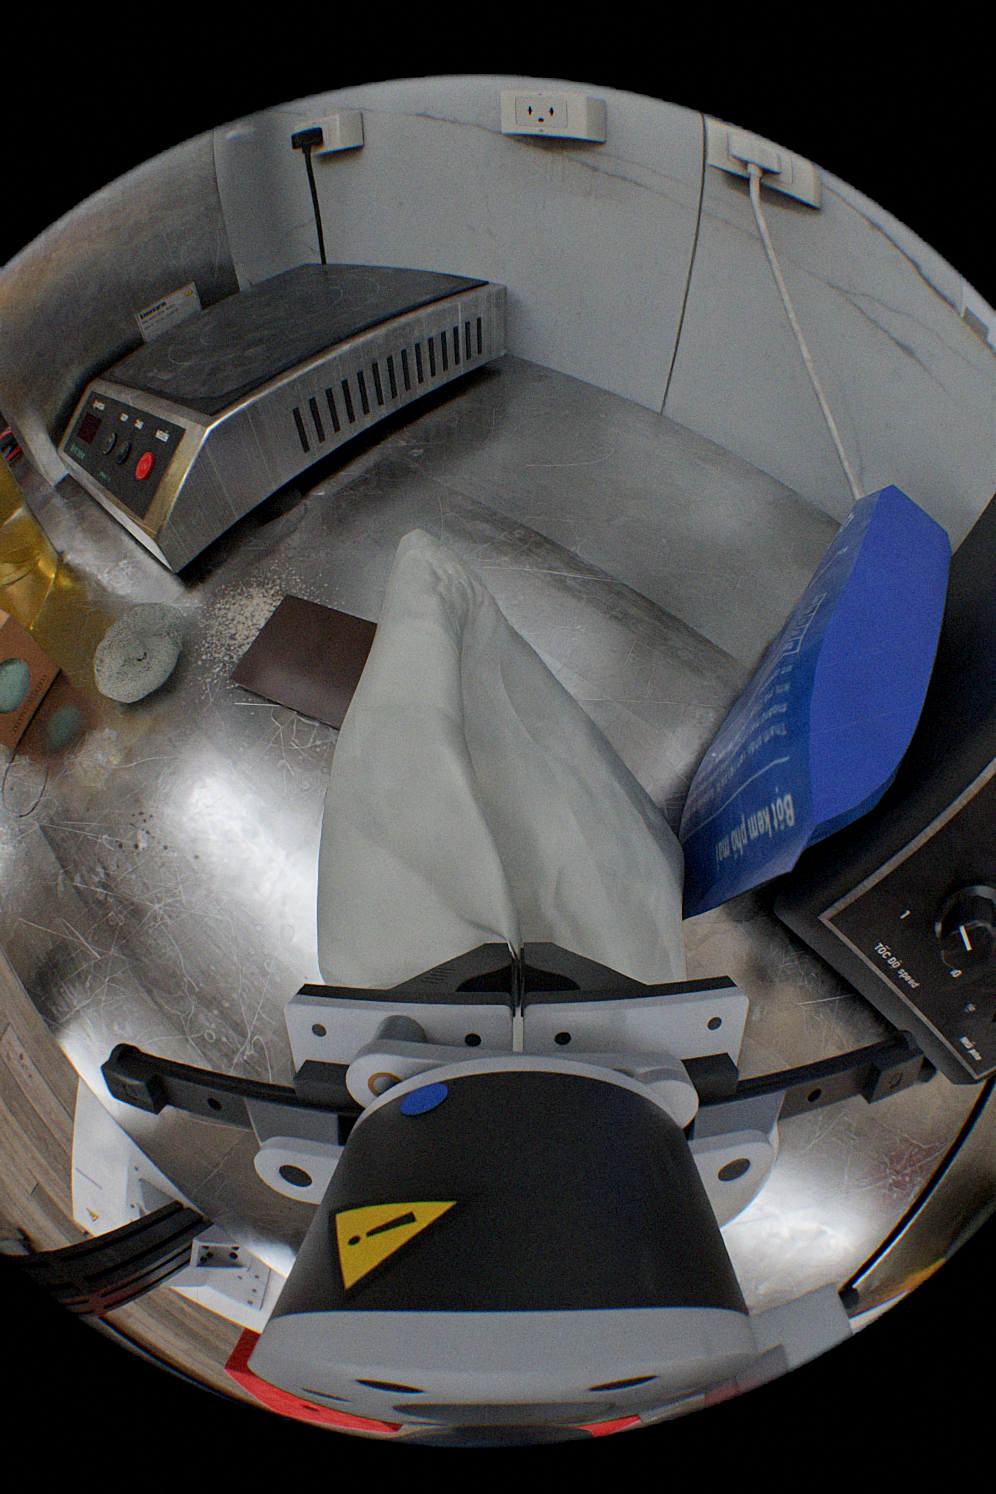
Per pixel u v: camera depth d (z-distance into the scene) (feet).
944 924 0.546
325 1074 0.301
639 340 1.302
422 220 1.216
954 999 0.594
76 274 0.785
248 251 1.660
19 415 1.105
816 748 0.511
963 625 0.641
